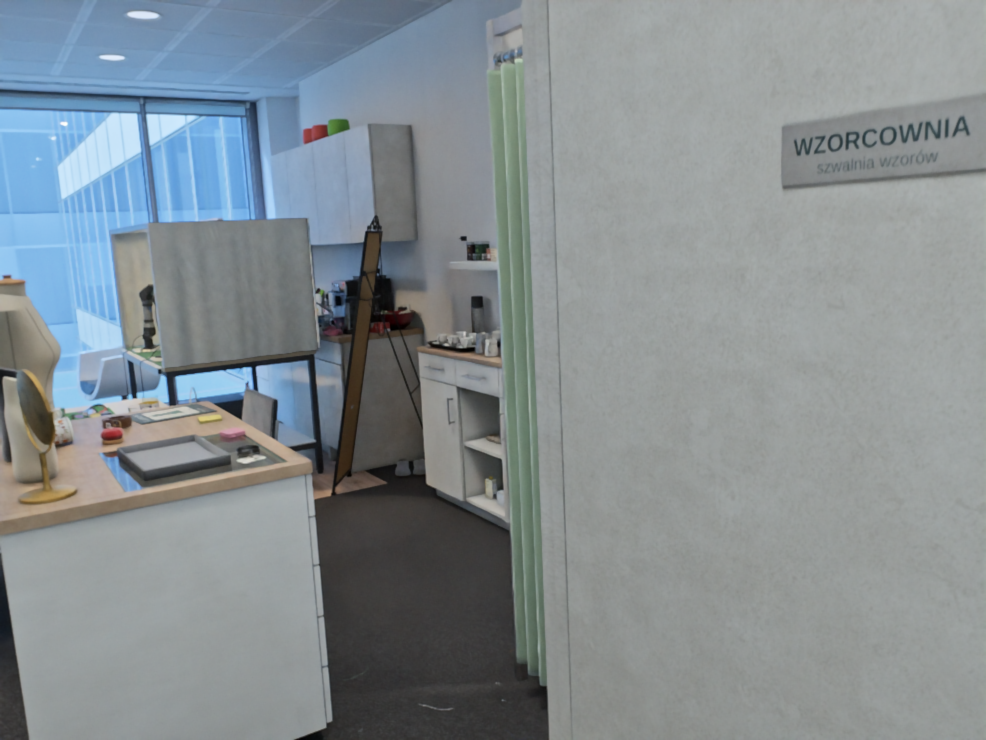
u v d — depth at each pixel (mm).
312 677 2446
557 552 1316
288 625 2386
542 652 2568
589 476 1159
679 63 931
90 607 2091
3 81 6401
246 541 2290
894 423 775
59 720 2082
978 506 721
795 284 844
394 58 5465
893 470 782
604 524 1145
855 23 756
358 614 3389
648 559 1081
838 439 826
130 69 6192
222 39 5428
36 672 2041
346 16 5013
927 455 753
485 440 4469
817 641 879
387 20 5149
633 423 1070
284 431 5735
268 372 6681
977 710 746
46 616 2039
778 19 820
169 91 7112
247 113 7783
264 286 5103
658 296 1004
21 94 6759
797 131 816
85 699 2110
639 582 1101
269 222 5066
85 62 5897
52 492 2114
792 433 870
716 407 952
